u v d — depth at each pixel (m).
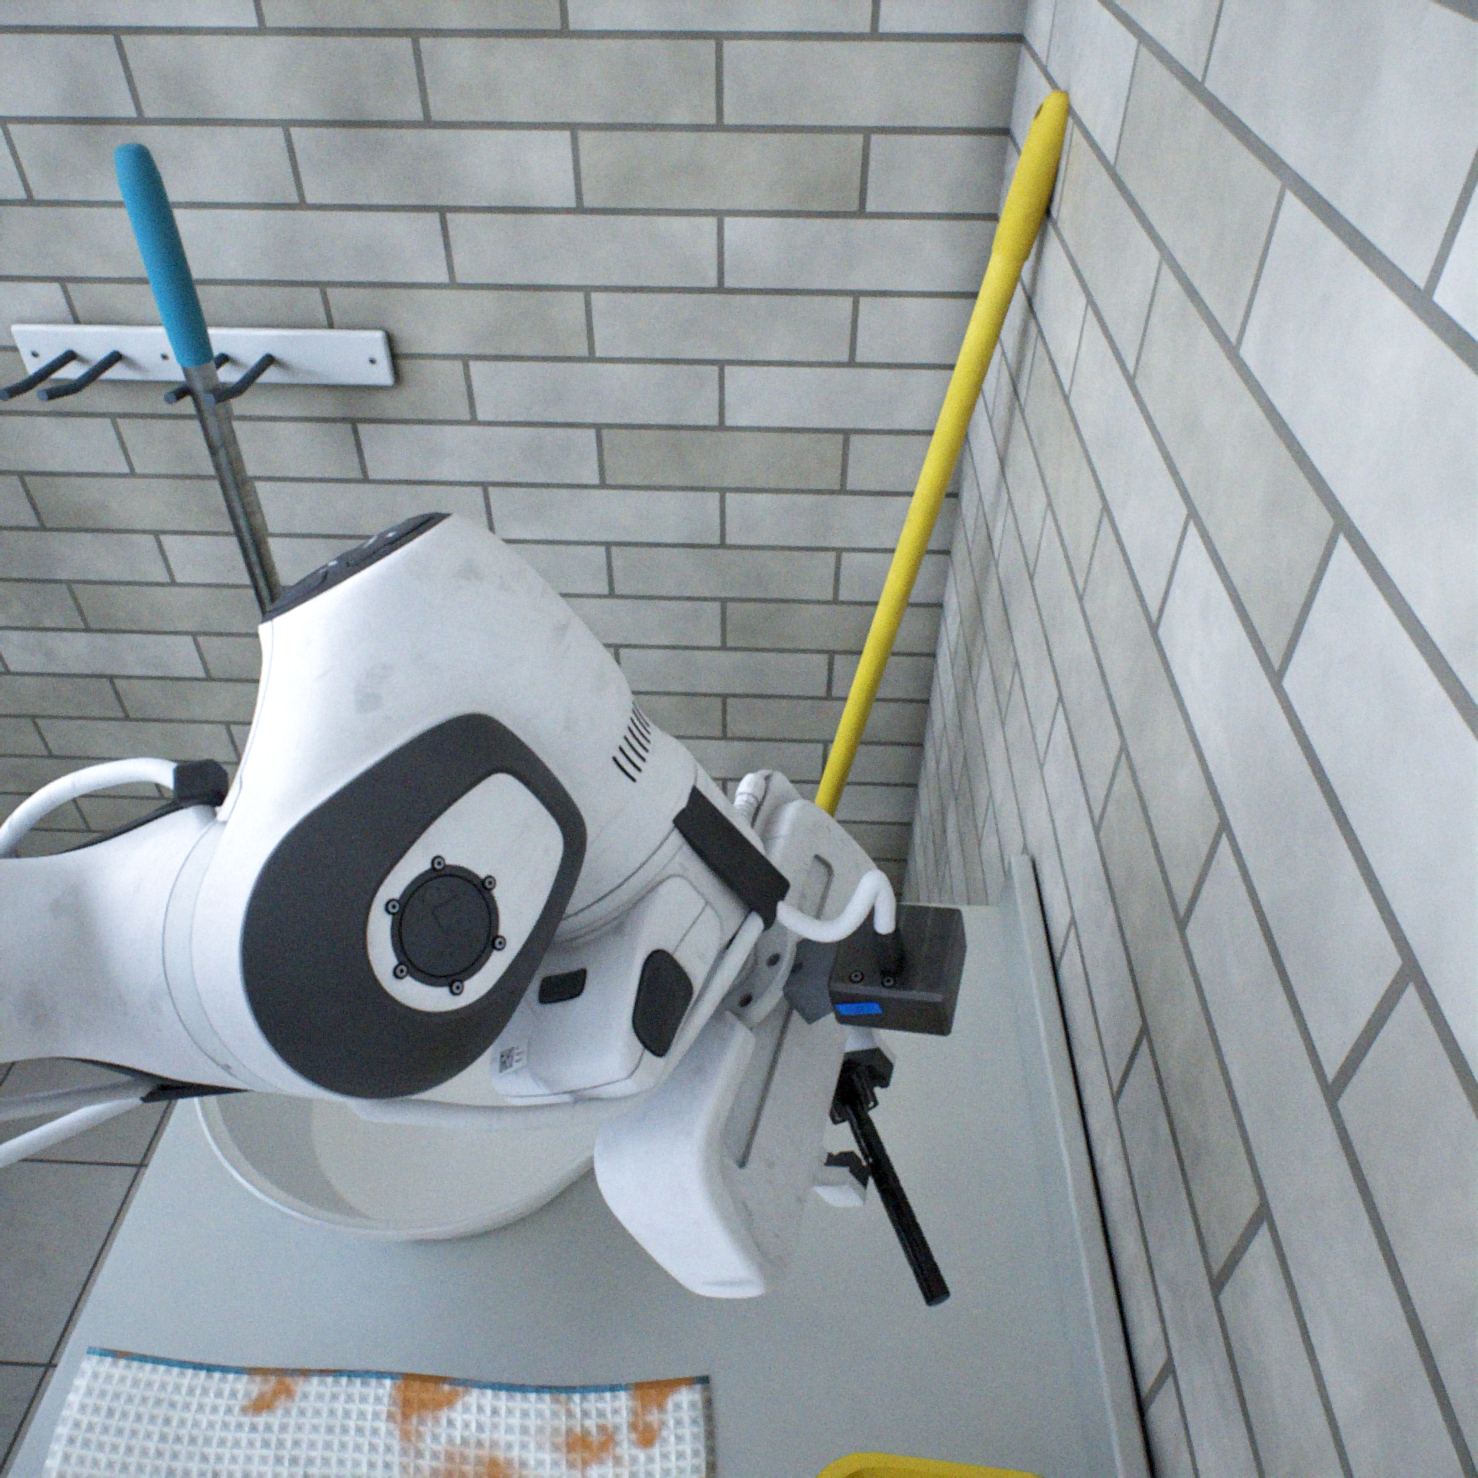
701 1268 0.407
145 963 0.336
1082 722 0.641
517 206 0.970
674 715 1.322
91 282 1.030
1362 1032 0.329
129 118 0.940
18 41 0.908
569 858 0.346
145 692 1.339
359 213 0.980
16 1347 1.387
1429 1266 0.292
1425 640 0.303
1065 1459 0.533
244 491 1.038
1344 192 0.355
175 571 1.227
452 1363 0.564
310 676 0.335
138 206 0.873
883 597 0.967
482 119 0.928
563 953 0.400
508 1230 0.614
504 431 1.104
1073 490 0.677
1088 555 0.639
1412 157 0.317
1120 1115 0.550
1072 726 0.662
